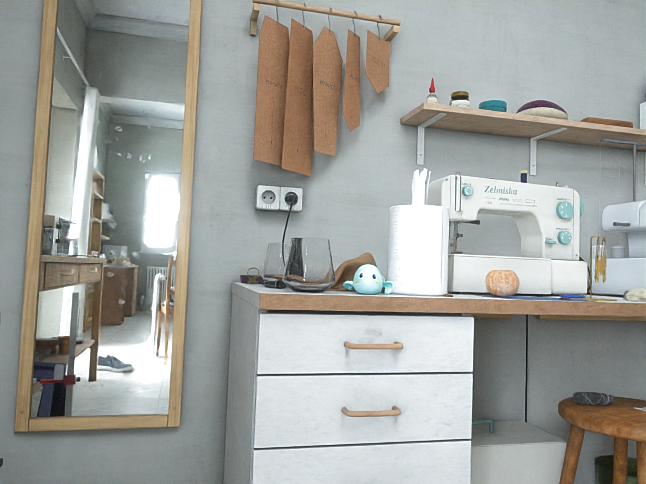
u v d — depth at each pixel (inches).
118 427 54.29
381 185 63.41
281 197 58.64
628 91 72.87
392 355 38.31
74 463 53.93
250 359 39.25
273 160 57.30
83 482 54.05
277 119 57.87
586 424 47.64
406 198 64.12
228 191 58.95
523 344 67.13
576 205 53.38
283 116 58.58
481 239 66.35
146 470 55.57
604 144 70.20
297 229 60.67
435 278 41.02
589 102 71.22
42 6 55.13
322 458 36.72
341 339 37.44
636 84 73.25
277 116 57.88
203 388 57.35
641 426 45.09
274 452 35.94
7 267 53.24
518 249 67.57
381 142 63.66
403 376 38.45
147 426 54.97
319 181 61.56
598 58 71.90
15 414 52.08
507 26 68.64
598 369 69.68
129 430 55.34
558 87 70.13
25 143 54.15
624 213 58.40
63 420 53.07
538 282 48.66
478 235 66.27
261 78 56.17
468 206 50.42
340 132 62.45
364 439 37.52
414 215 41.19
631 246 61.87
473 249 66.01
